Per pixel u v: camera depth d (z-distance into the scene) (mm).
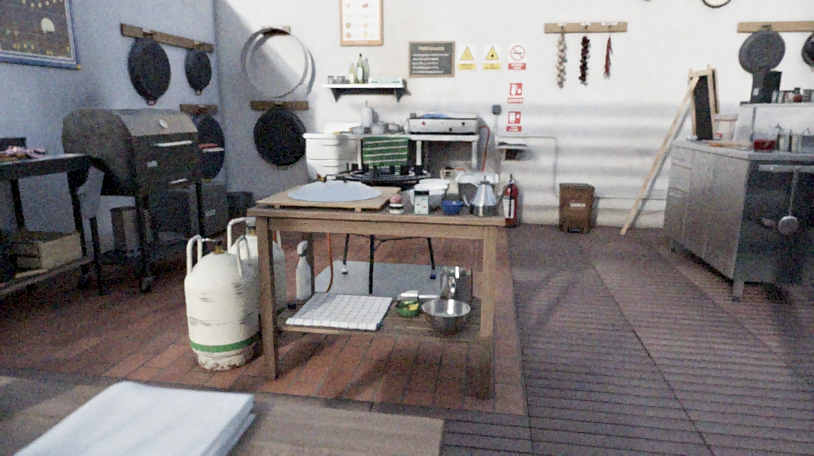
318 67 5331
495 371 2313
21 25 3185
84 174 3046
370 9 5110
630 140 5011
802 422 1949
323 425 641
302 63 5347
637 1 4743
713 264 3339
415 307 2307
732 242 3092
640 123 4963
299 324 2224
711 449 1790
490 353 2040
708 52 4743
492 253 1952
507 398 2097
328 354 2463
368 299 2520
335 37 5237
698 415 1989
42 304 3064
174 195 4247
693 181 3724
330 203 2052
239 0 5308
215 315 2216
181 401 653
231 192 5638
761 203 2983
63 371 2289
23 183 3257
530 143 5164
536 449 1783
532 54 4982
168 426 602
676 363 2397
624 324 2834
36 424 639
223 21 5381
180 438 579
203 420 612
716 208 3329
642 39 4805
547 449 1784
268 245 2094
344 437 618
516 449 1783
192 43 4963
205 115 5145
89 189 2985
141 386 679
